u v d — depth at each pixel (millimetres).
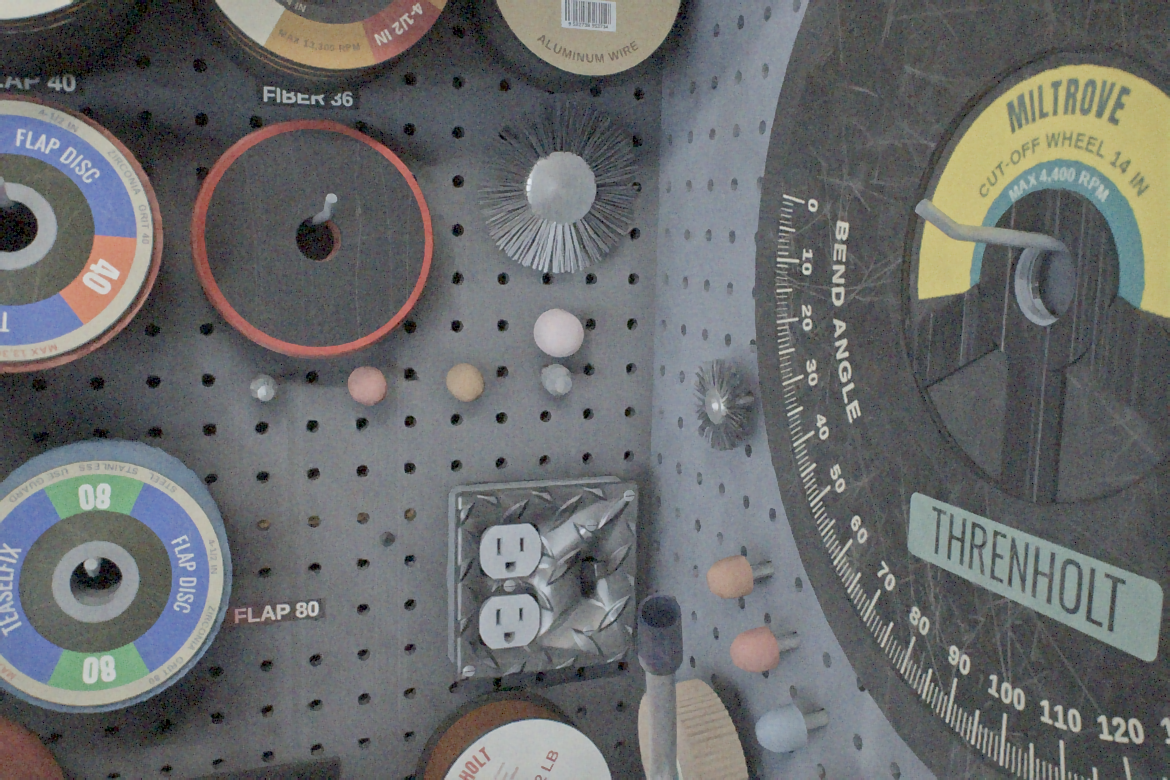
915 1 382
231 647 581
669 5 558
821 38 437
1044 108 333
